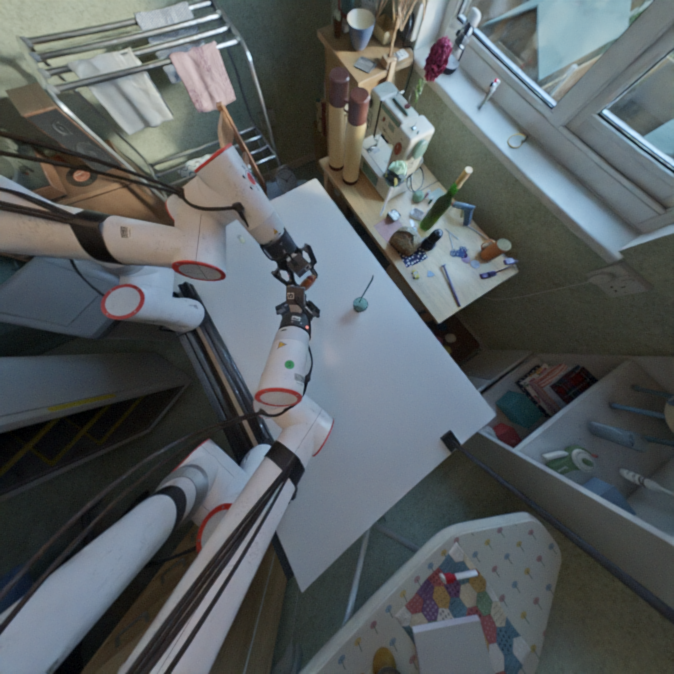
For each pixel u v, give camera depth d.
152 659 0.141
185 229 0.289
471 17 0.798
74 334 0.846
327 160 1.056
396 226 0.975
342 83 0.719
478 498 0.948
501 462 0.834
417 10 0.858
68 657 1.092
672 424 0.657
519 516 0.602
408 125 0.747
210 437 1.367
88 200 1.105
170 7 0.894
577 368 0.955
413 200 1.007
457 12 0.880
